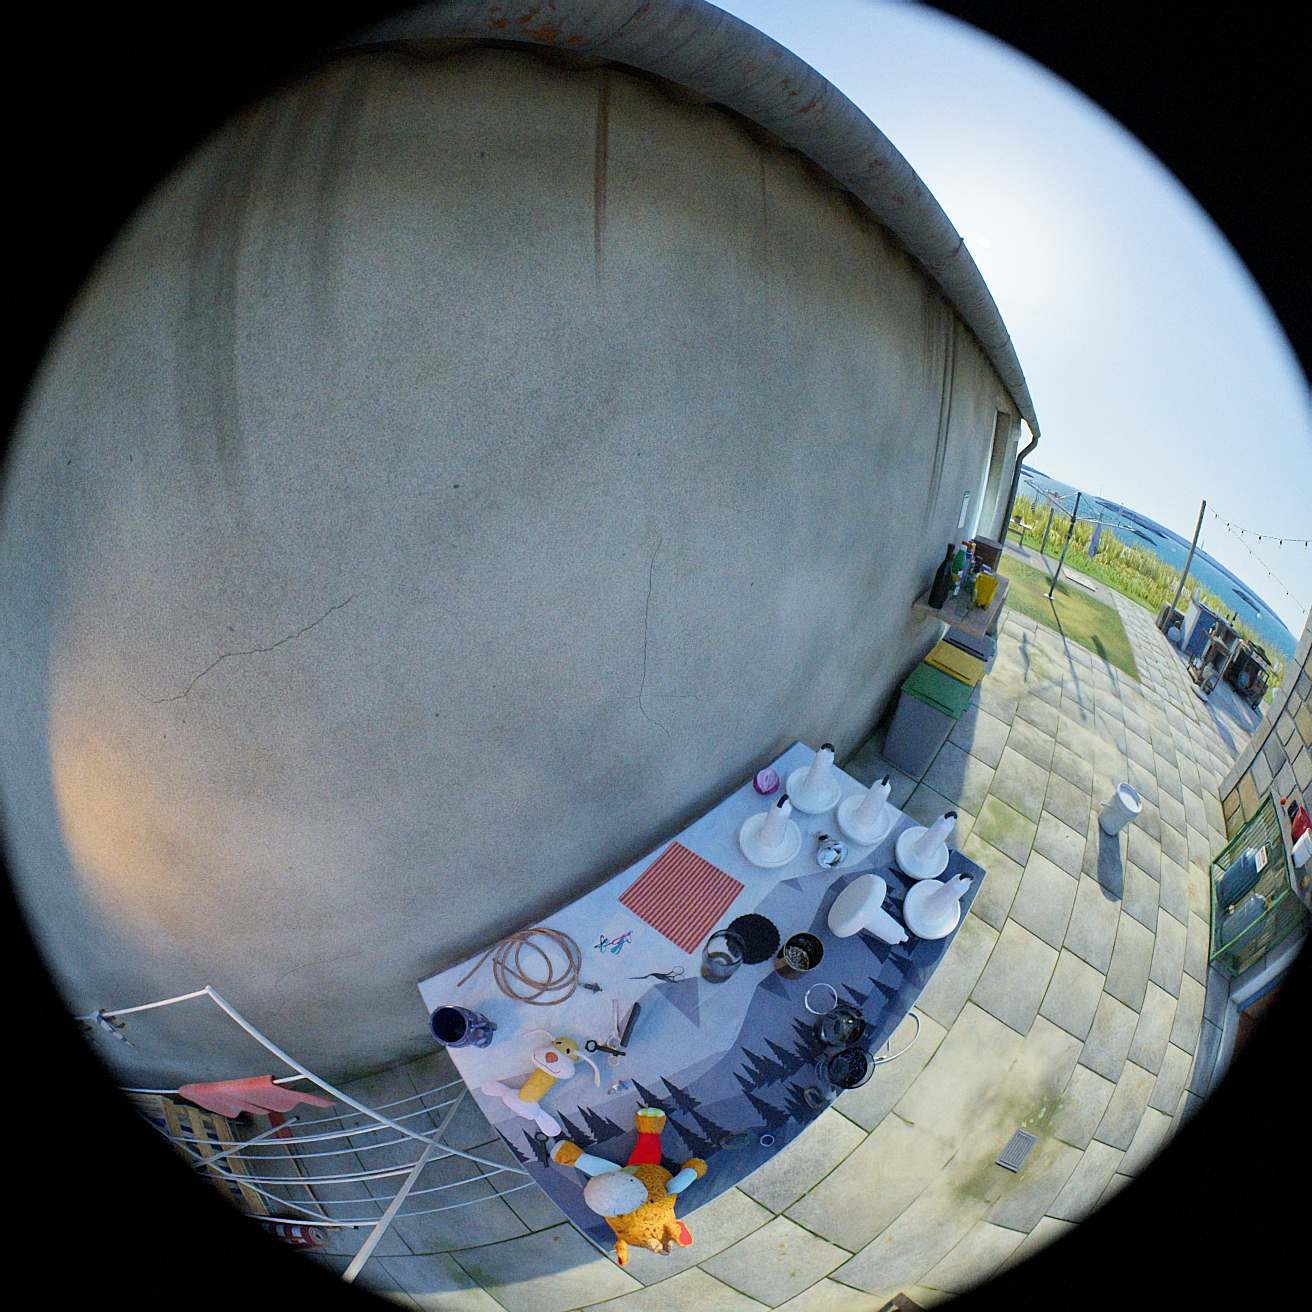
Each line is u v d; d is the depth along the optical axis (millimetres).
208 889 255
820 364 611
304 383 208
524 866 698
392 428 291
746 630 819
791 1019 548
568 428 412
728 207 343
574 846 771
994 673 2694
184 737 221
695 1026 553
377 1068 664
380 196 135
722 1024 553
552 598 505
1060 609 3807
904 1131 542
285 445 224
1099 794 1546
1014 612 3634
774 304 484
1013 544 6272
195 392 125
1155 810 1259
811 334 561
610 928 729
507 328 309
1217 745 1369
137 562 136
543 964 650
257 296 121
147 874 163
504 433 369
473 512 389
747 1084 444
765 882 814
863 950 648
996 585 1552
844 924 626
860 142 156
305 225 106
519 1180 462
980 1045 732
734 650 823
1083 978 739
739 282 430
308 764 355
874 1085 744
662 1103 419
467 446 351
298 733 336
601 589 548
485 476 379
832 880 801
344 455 271
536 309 314
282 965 370
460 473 360
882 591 1276
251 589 252
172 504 153
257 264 98
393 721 422
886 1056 832
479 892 646
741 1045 514
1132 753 1724
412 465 323
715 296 424
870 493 934
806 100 105
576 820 737
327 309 183
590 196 255
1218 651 2307
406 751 448
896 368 781
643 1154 312
